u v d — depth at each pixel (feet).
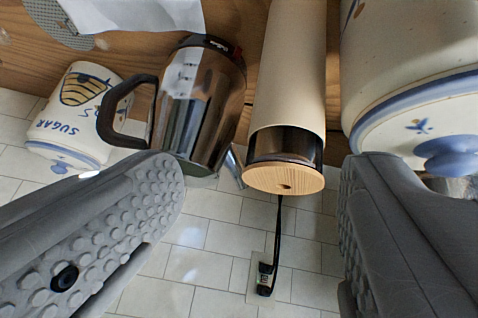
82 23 1.110
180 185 0.264
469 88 0.389
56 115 1.234
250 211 1.860
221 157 0.977
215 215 1.804
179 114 0.880
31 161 1.748
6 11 1.202
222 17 0.990
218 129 0.935
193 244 1.696
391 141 0.540
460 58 0.397
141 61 1.333
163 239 1.678
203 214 1.792
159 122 0.895
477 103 0.403
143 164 0.205
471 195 0.873
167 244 1.669
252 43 1.081
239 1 0.915
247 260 1.711
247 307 1.592
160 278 1.578
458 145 0.488
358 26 0.609
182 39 1.078
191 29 1.051
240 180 1.072
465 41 0.390
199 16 0.984
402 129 0.496
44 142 1.188
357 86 0.542
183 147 0.854
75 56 1.406
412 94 0.431
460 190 0.897
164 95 0.926
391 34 0.494
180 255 1.654
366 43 0.554
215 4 0.944
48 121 1.217
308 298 1.674
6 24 1.284
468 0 0.418
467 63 0.394
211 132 0.910
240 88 1.061
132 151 1.901
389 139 0.537
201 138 0.884
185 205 1.798
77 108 1.278
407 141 0.522
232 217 1.818
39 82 1.761
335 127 1.574
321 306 1.668
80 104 1.290
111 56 1.343
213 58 0.986
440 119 0.446
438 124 0.457
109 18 1.098
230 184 1.923
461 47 0.392
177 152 0.845
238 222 1.810
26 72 1.672
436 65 0.415
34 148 1.224
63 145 1.218
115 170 0.188
